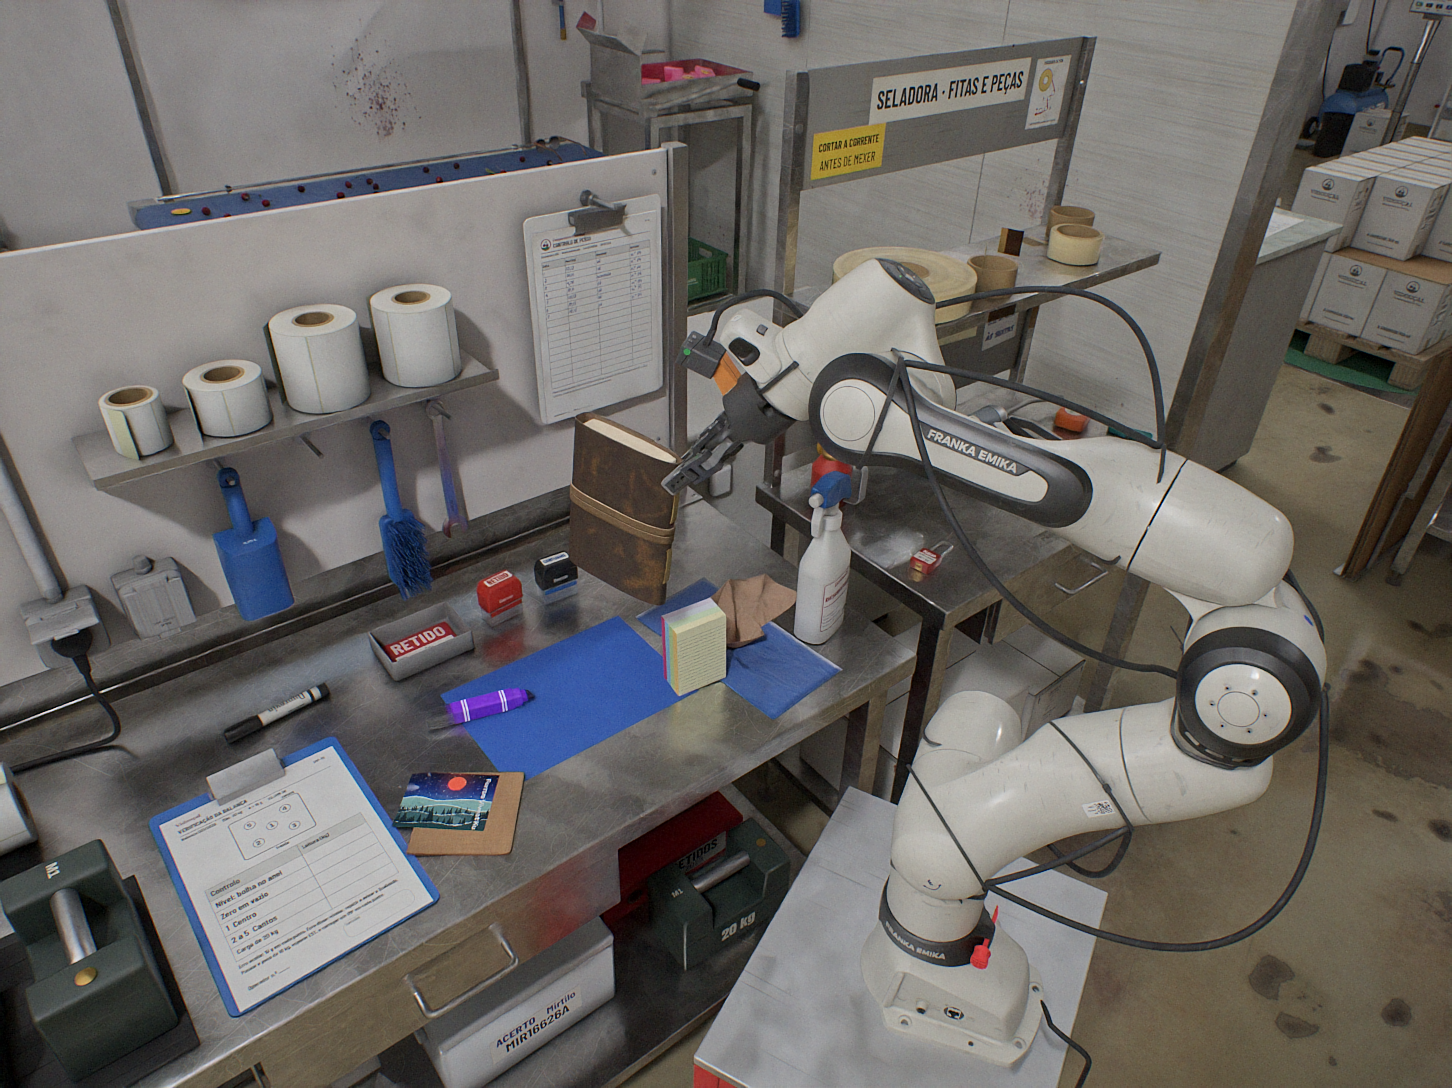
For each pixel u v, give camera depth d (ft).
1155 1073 6.066
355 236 4.124
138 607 4.086
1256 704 2.541
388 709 4.490
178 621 4.223
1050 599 6.017
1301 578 10.336
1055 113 6.228
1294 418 13.332
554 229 4.601
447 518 4.969
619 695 4.606
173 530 4.219
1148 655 9.260
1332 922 6.972
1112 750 3.006
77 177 10.620
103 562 4.099
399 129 12.466
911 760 6.002
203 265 3.815
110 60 10.332
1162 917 6.964
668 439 5.791
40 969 3.213
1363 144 22.862
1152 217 9.495
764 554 5.562
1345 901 7.117
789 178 5.074
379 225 4.165
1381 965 6.710
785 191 5.129
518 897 3.781
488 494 5.165
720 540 5.661
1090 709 7.761
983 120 5.841
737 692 4.642
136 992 3.082
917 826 3.173
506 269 4.628
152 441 3.696
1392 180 13.961
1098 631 9.527
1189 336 9.607
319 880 3.729
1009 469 2.750
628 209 4.801
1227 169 8.806
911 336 3.093
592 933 5.230
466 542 5.434
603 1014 5.454
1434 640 9.566
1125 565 2.860
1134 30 9.032
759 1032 3.858
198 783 4.110
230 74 11.057
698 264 13.649
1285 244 9.989
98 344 3.716
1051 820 3.113
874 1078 3.726
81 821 3.936
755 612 5.114
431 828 3.940
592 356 5.070
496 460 5.096
